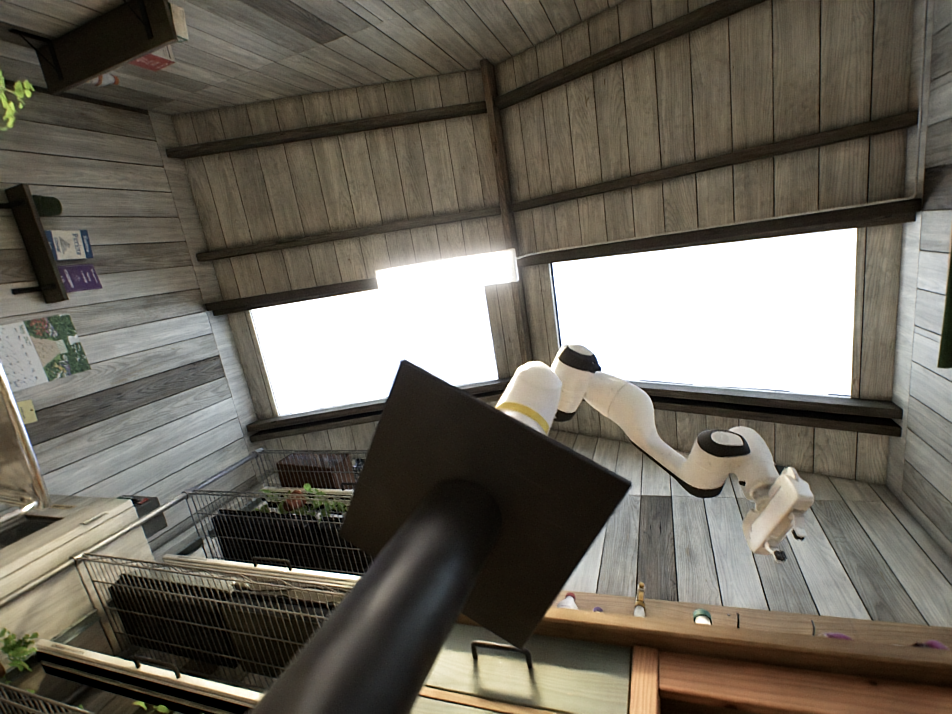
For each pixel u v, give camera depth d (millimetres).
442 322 3209
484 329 3242
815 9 1813
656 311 2625
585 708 717
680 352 2600
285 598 1449
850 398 2095
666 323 2606
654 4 2169
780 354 2275
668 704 824
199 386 2834
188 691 1220
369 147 2880
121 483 2391
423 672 434
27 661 1473
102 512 1753
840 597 1554
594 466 594
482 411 622
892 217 1769
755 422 2403
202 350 2867
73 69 1807
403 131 2874
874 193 1854
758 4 1922
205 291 2909
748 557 1802
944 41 1486
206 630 1542
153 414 2565
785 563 1742
